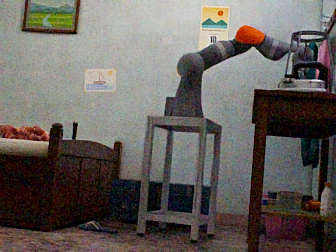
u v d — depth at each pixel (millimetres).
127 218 3833
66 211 3282
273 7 4414
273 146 4303
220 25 4469
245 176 4316
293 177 4253
